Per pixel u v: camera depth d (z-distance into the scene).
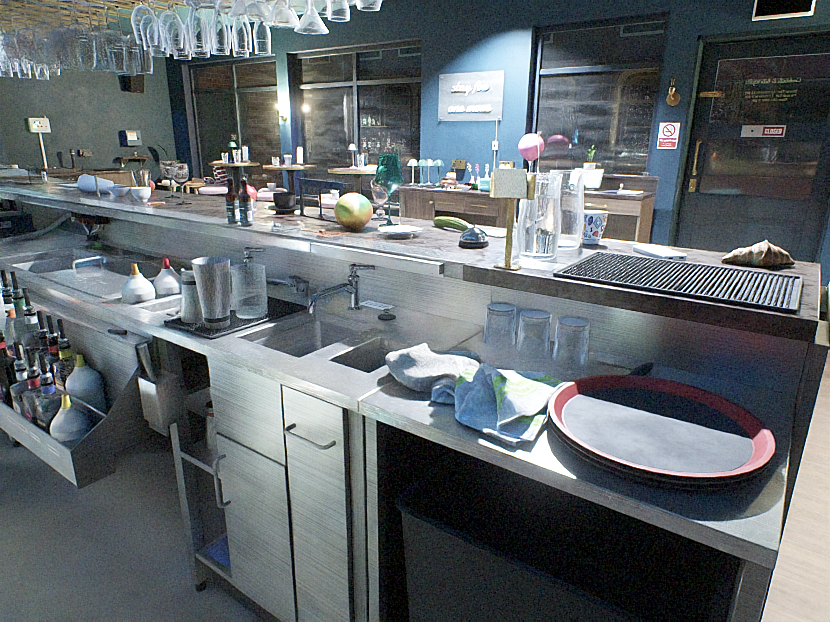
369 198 6.580
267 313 1.549
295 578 1.355
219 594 1.733
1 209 2.899
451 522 1.341
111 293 1.736
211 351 1.329
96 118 7.423
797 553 1.930
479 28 5.150
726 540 0.716
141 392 1.449
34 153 6.910
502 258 1.377
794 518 2.109
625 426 0.931
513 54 5.021
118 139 7.702
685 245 4.742
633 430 0.918
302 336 1.583
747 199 4.397
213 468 1.388
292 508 1.289
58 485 2.261
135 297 1.663
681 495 0.789
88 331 1.609
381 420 1.040
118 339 1.507
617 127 4.774
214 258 1.439
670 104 4.370
